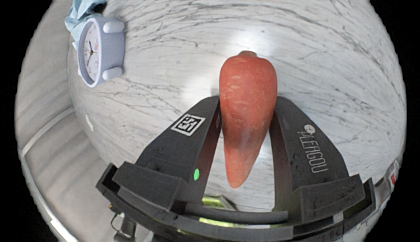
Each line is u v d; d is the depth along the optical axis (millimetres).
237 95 63
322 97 76
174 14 84
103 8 92
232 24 77
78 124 520
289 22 61
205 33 87
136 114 169
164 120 151
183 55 103
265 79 57
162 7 82
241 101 63
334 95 70
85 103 279
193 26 87
